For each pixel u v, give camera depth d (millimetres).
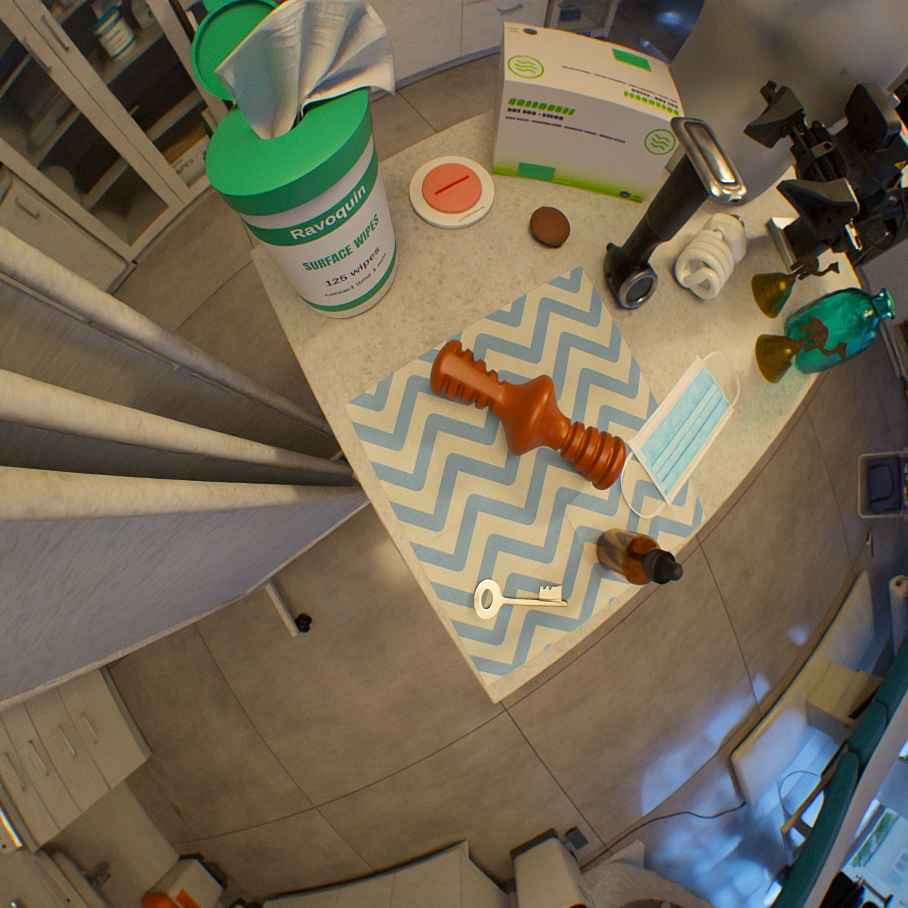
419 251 365
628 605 1205
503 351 355
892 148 106
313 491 471
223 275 1311
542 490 344
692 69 251
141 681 1155
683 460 346
